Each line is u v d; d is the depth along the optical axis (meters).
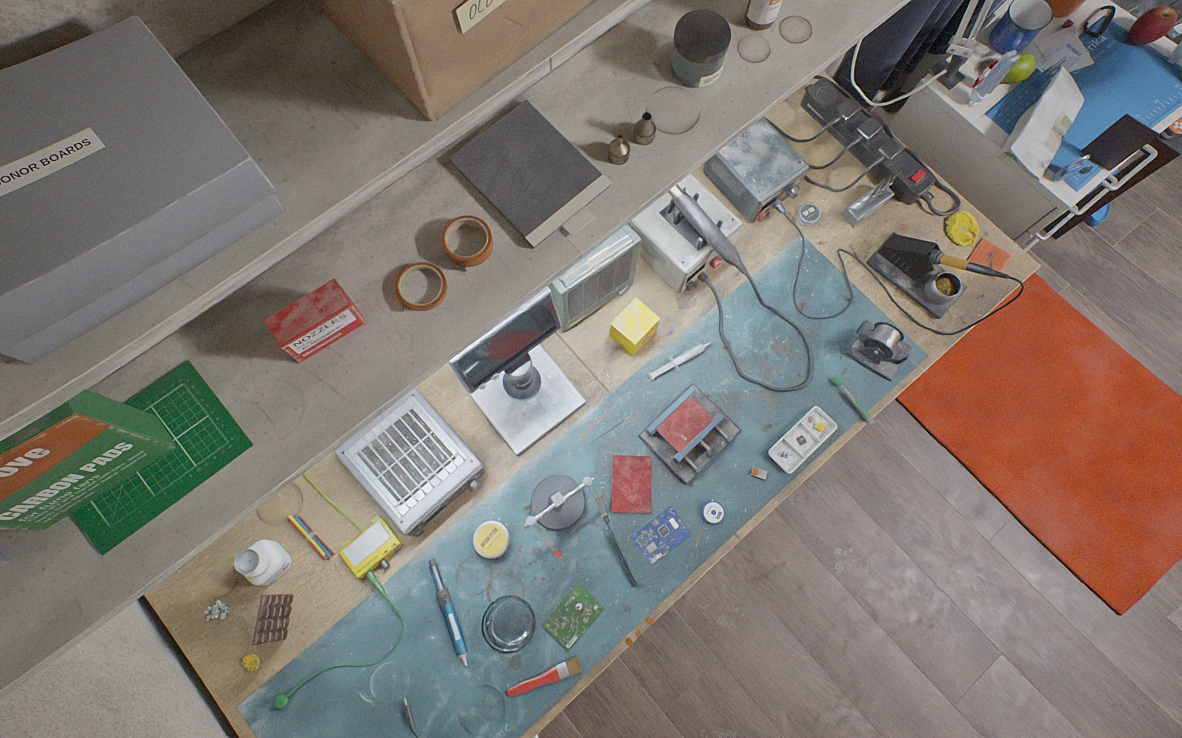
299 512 1.280
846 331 1.402
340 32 0.634
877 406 1.364
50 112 0.517
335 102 0.615
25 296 0.489
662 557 1.272
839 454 2.130
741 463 1.324
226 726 1.217
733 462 1.324
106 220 0.497
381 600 1.241
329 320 0.840
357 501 1.288
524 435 1.316
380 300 0.907
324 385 0.874
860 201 1.451
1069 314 2.263
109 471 0.801
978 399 2.183
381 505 1.223
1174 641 2.018
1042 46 1.695
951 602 2.024
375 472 1.234
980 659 1.985
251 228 0.575
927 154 1.790
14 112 0.516
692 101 1.001
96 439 0.739
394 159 0.602
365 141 0.606
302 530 1.256
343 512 1.282
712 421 1.309
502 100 0.634
